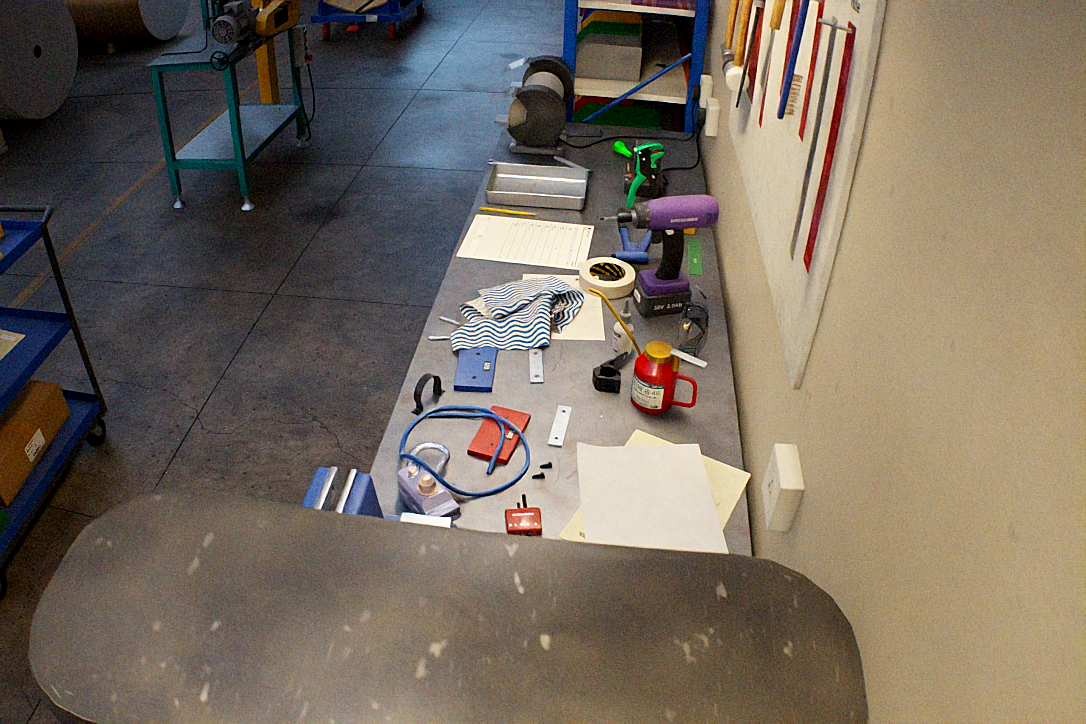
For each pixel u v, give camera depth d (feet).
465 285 5.703
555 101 6.924
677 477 4.236
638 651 1.064
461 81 17.825
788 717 0.970
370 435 8.448
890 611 2.092
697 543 3.869
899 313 2.322
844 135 2.889
